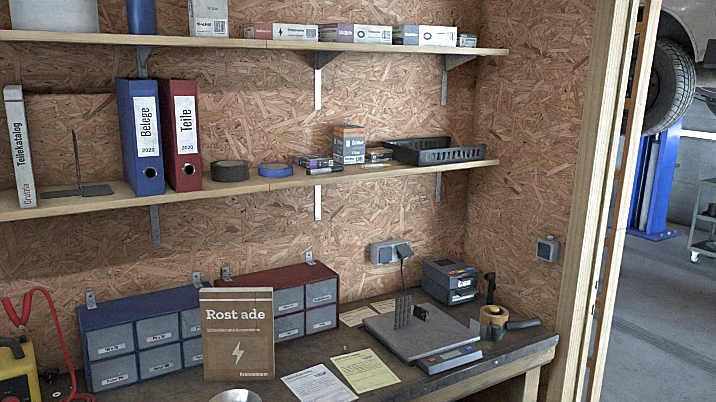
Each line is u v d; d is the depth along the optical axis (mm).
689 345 3557
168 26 1564
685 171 6127
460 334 1824
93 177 1551
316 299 1855
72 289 1591
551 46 1897
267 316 1563
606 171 1834
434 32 1845
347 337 1876
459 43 1943
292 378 1629
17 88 1252
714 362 3360
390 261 2143
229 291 1537
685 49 3325
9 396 1306
